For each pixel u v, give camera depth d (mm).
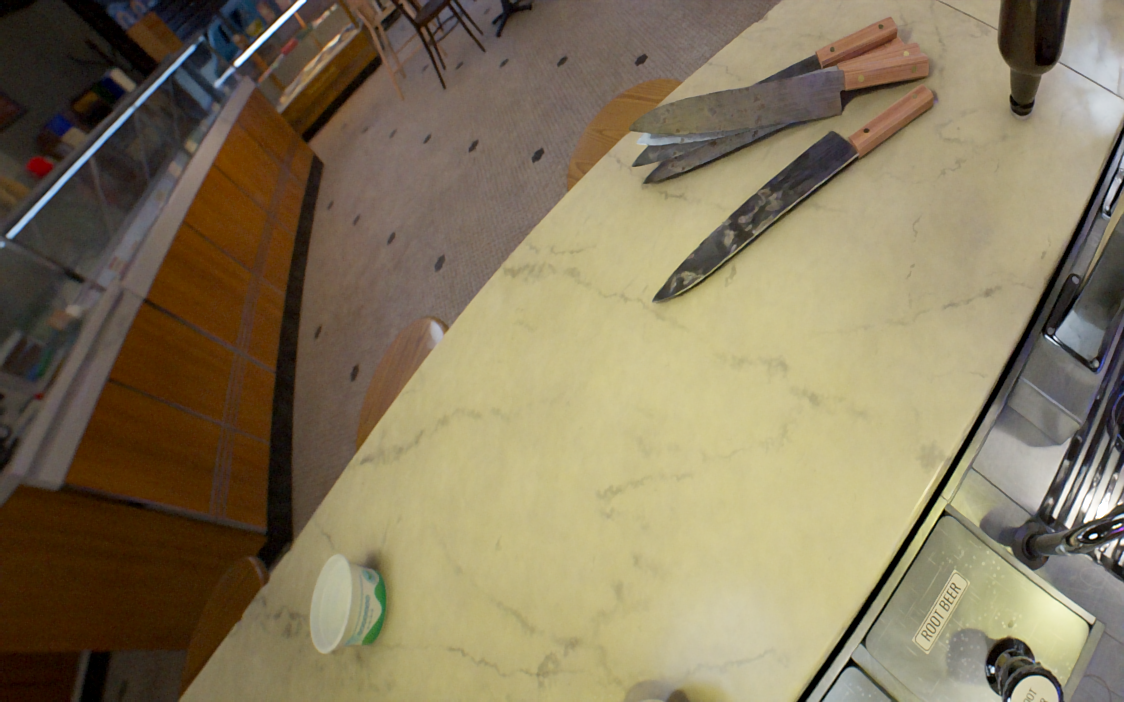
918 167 454
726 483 286
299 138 1462
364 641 131
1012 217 422
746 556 259
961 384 336
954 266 393
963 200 432
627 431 299
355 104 2096
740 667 216
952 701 249
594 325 347
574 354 329
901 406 326
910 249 403
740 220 405
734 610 237
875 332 359
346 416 883
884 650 270
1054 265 395
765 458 299
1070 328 389
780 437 309
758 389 328
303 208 1336
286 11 1434
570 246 392
